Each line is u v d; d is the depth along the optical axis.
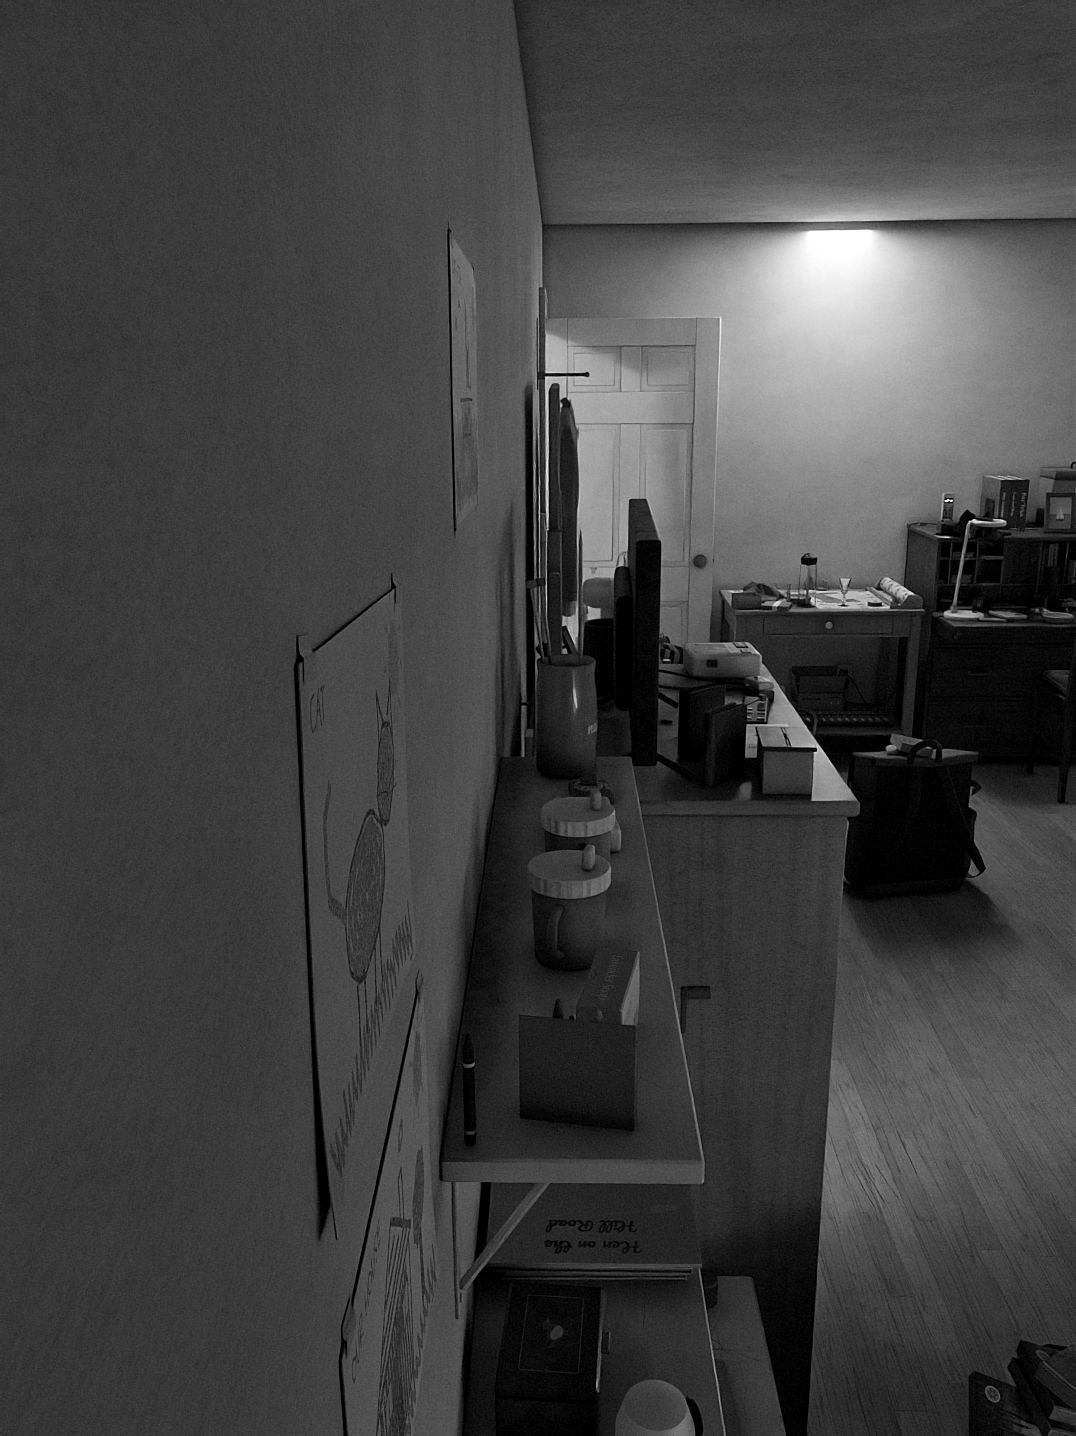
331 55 0.445
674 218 5.412
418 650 0.714
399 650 0.618
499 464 1.666
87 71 0.215
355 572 0.495
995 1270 2.561
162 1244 0.255
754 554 6.004
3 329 0.183
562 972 1.089
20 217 0.189
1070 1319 2.430
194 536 0.277
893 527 5.953
